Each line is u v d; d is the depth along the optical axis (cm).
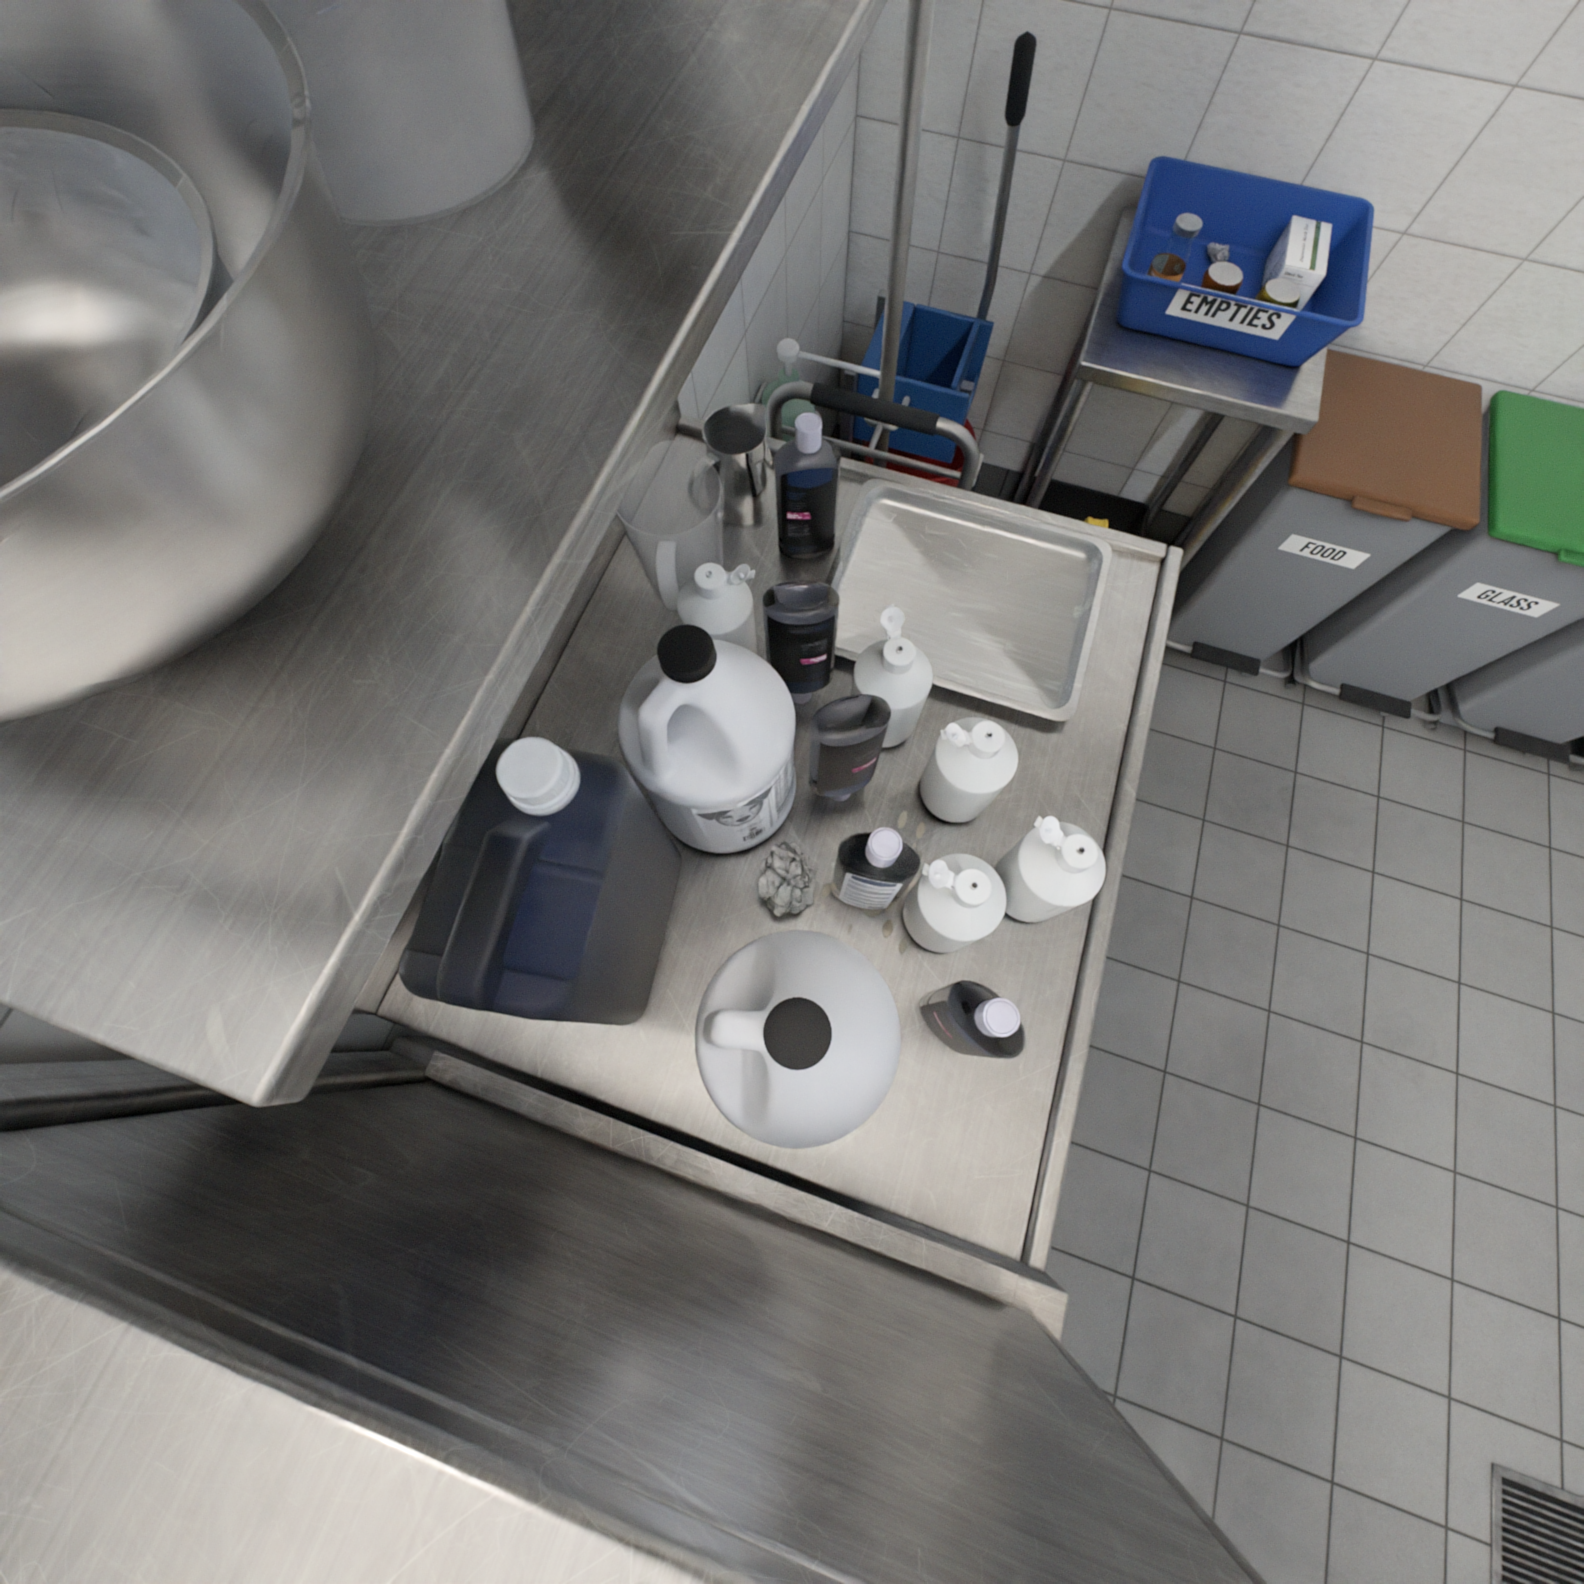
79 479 13.3
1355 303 108.3
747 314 111.2
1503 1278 138.2
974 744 63.7
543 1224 44.0
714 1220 57.6
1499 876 165.3
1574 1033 153.6
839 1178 65.4
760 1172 66.7
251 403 15.6
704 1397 31.2
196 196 18.9
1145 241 125.5
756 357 121.0
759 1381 34.3
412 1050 71.7
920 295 158.0
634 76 32.7
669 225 29.2
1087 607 84.9
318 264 16.8
